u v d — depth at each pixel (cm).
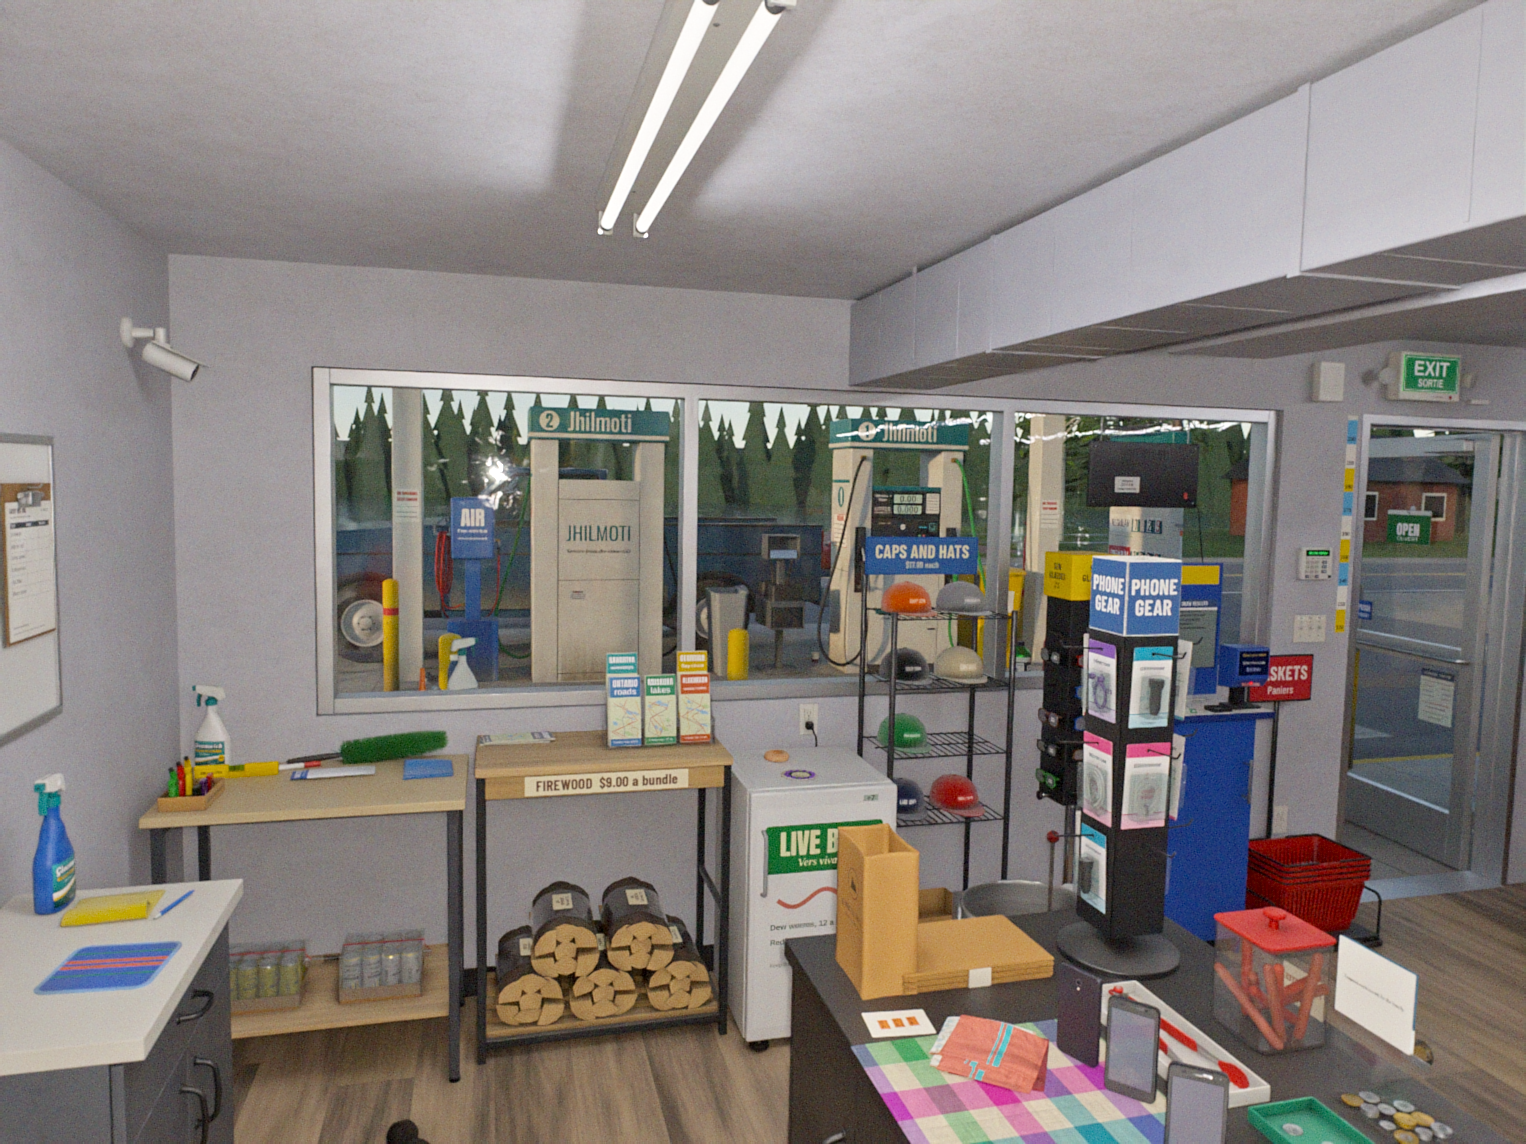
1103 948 181.9
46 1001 168.6
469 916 350.8
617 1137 278.5
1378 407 432.0
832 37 151.4
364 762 330.9
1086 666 188.9
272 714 329.3
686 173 220.1
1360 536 434.8
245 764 312.0
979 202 238.0
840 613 917.8
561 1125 283.2
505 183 230.2
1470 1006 358.7
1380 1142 132.5
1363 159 150.6
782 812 315.5
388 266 324.3
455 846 296.6
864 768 343.1
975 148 199.9
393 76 169.4
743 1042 327.3
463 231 276.1
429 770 320.7
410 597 817.3
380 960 307.3
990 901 324.8
